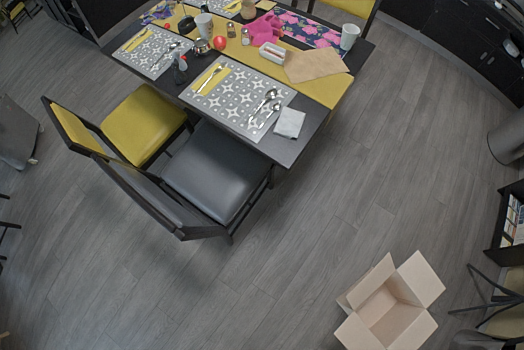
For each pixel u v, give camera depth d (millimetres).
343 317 1237
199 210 1093
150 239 1371
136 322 1169
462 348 983
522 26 1204
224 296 1271
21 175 1470
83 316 1133
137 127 1141
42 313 1072
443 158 1641
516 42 1639
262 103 837
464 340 1020
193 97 859
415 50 2092
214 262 1342
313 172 1568
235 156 1090
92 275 1251
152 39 989
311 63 939
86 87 1813
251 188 1055
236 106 847
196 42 920
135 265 1304
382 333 1056
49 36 2216
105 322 1142
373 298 1271
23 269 1176
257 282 1309
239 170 1068
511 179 1596
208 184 1042
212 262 1342
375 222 1455
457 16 1607
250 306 1256
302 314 1245
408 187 1546
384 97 1824
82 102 1749
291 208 1477
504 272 1249
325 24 1053
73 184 1474
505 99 1876
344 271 1342
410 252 1382
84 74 1878
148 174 963
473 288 1268
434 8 1726
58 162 1533
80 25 1890
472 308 1070
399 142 1674
